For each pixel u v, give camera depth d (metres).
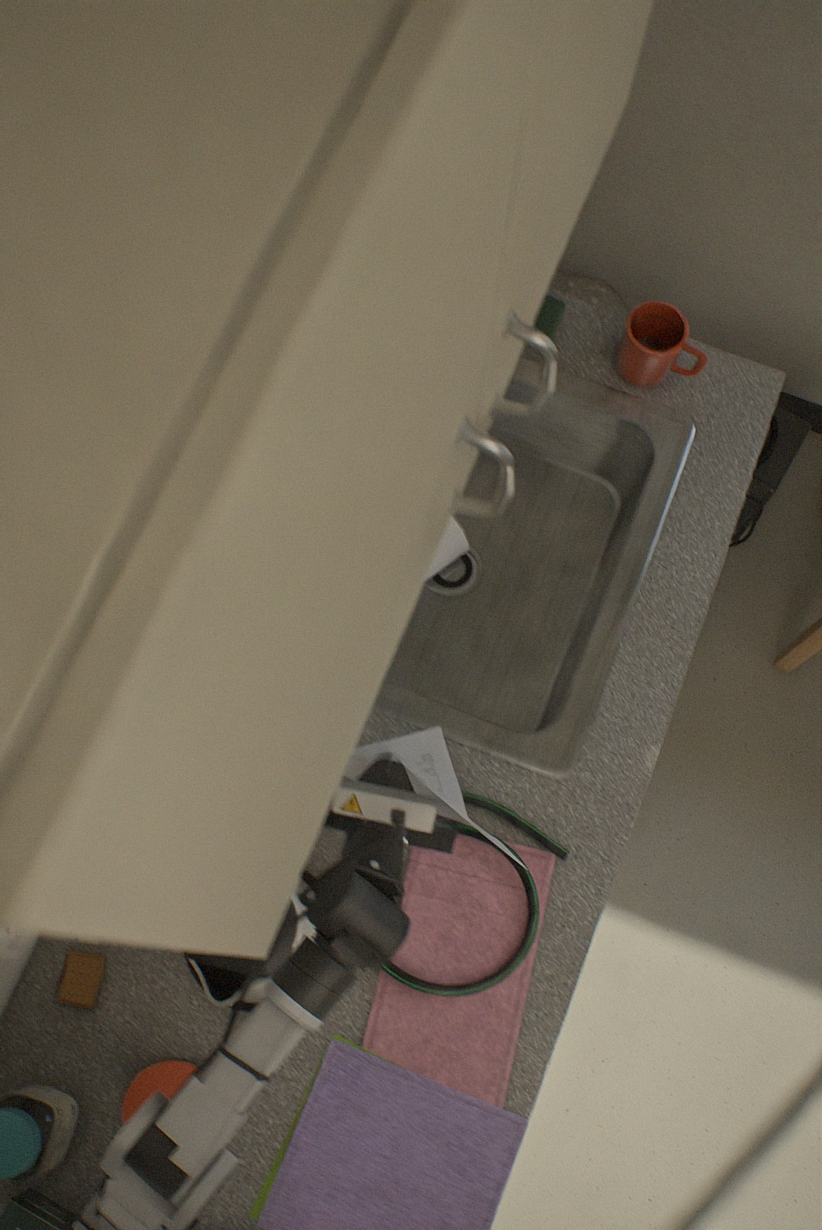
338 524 0.509
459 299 0.595
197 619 0.349
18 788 0.299
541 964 1.381
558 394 1.600
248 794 0.545
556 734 1.460
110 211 0.348
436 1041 1.351
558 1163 2.140
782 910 2.281
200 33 0.368
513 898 1.400
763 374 1.616
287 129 0.358
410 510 0.720
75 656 0.310
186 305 0.339
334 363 0.393
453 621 1.681
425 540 0.863
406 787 1.163
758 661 2.429
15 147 0.355
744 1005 2.228
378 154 0.358
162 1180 0.946
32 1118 1.196
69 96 0.360
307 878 1.387
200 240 0.345
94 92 0.361
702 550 1.538
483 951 1.382
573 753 1.452
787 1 1.620
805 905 2.285
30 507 0.320
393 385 0.510
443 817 1.430
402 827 1.099
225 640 0.392
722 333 2.399
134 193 0.350
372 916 0.983
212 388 0.334
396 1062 1.344
